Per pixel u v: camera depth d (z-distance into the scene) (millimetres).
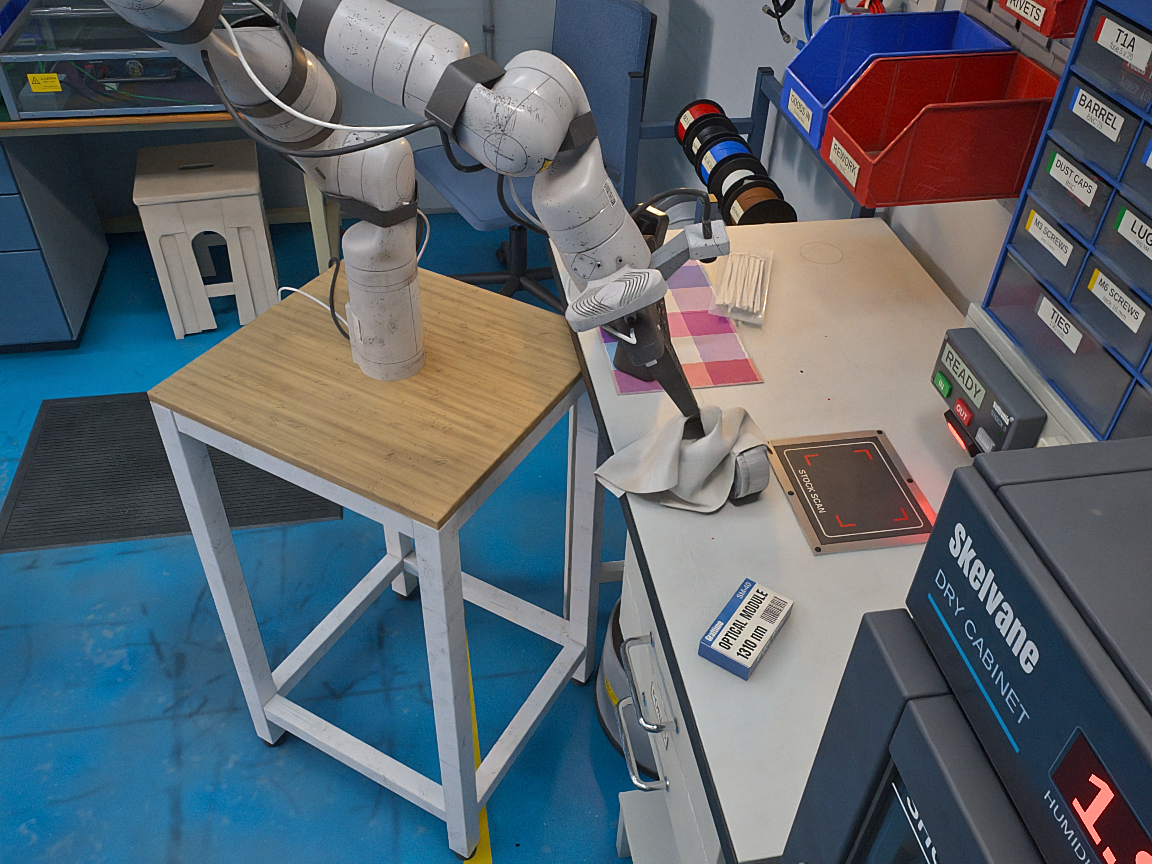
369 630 2061
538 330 1448
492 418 1292
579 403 1513
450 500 1174
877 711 544
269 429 1262
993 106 1127
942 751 486
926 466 1146
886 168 1155
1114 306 879
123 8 766
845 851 615
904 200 1188
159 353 2774
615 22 2475
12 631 2033
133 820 1732
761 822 807
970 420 1050
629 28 2439
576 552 1726
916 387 1261
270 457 1255
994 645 461
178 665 1981
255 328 1432
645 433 1177
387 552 2040
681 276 1448
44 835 1707
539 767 1832
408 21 766
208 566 1528
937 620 512
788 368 1284
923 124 1126
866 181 1167
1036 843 442
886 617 549
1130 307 859
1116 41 847
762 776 839
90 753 1828
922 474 1135
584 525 1673
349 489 1201
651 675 1107
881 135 1283
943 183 1182
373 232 1214
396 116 3193
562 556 2234
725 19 2355
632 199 2131
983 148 1160
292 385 1333
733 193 1714
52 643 2013
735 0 2275
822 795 638
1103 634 403
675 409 1213
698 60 2592
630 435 1173
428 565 1210
